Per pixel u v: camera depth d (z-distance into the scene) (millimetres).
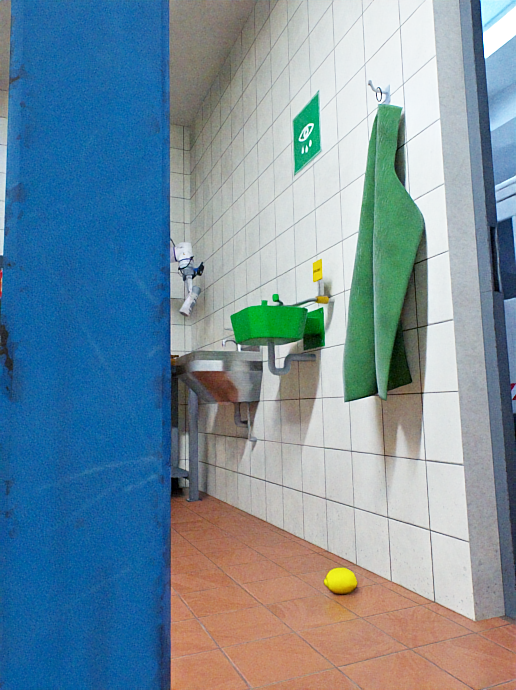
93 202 131
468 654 1194
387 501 1718
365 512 1830
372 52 1867
